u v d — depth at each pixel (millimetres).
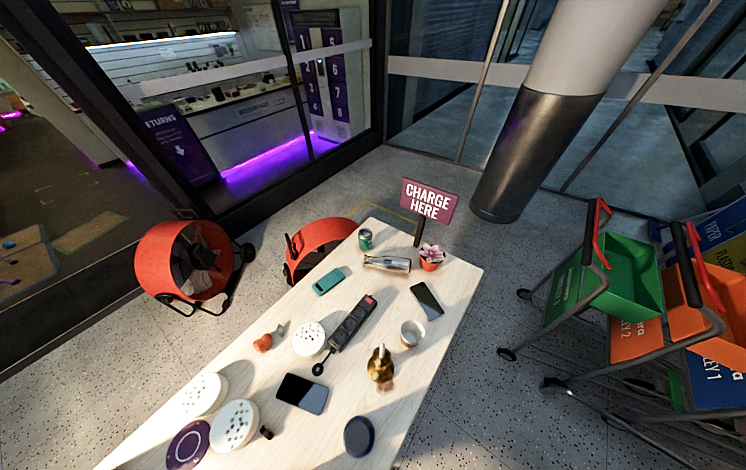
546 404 1333
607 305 909
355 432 417
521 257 2092
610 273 1058
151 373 1528
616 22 1209
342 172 3282
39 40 990
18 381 1524
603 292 886
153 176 1615
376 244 1026
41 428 1343
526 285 1887
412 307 808
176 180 1737
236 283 2009
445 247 2211
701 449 1072
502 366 1479
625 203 2569
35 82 2845
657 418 1051
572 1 1279
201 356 1592
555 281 1338
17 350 1667
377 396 628
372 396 629
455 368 1481
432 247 878
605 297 893
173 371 1531
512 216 2336
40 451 1271
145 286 1393
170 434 588
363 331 755
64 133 3192
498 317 1707
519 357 1512
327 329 764
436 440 1242
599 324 1643
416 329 710
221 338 1674
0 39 2559
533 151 1795
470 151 3588
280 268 2107
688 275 767
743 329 829
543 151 1772
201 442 571
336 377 664
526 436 1239
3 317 1859
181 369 1538
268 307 1835
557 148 1751
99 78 1239
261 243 2342
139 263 1354
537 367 1468
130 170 3568
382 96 3306
